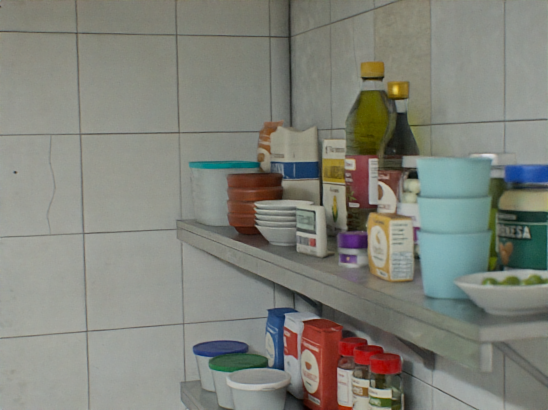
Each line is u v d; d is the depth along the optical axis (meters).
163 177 1.946
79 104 1.883
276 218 1.388
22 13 1.836
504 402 1.252
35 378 1.889
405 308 0.914
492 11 1.242
